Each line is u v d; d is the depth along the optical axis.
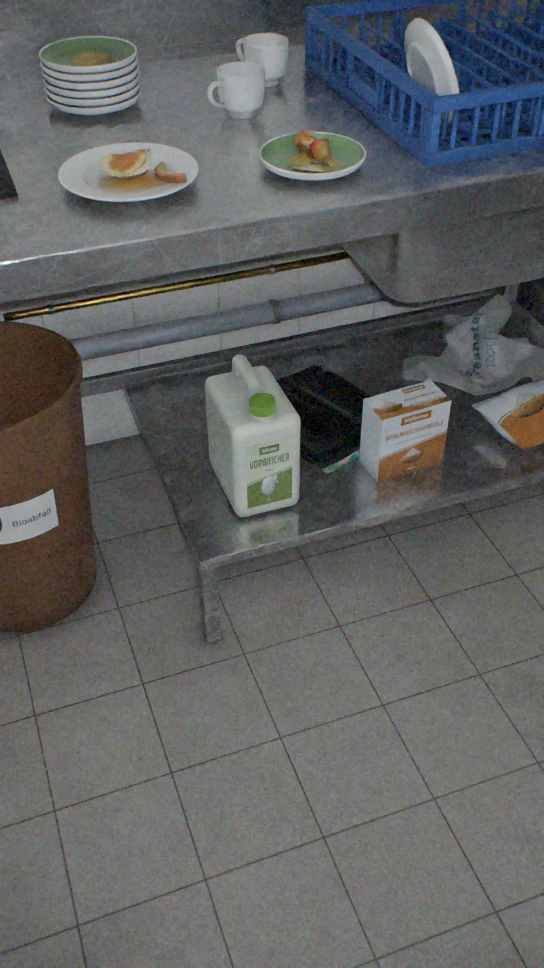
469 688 1.774
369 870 1.512
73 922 1.454
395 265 1.605
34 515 1.682
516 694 1.764
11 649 1.851
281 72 1.682
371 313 2.379
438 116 1.382
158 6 1.746
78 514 1.786
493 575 1.991
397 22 1.787
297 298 2.218
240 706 1.747
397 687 1.777
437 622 1.895
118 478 2.234
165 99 1.656
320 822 1.573
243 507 1.769
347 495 1.845
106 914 1.463
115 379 2.137
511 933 1.438
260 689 1.775
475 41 1.766
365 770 1.645
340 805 1.596
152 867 1.518
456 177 1.404
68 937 1.438
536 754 1.668
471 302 2.363
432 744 1.684
